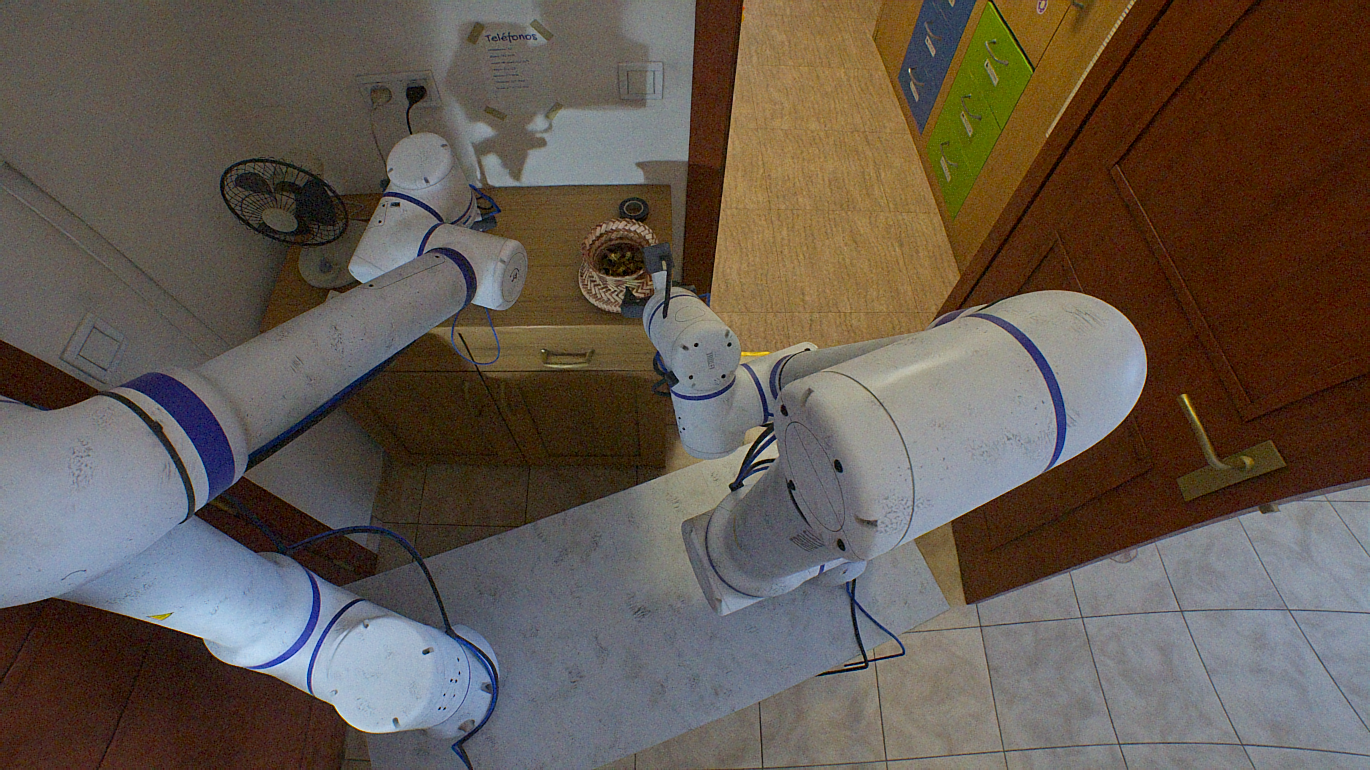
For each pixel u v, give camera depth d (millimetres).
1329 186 721
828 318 2186
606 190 1334
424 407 1504
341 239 1208
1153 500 994
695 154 1263
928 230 2405
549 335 1203
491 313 1172
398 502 1843
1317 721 1515
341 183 1316
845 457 325
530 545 1146
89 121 808
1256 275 807
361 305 612
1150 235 996
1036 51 1699
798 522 489
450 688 835
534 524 1167
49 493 327
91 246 813
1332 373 714
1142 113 1005
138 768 879
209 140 1050
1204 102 882
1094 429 358
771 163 2587
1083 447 368
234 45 1005
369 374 704
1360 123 696
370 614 847
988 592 1556
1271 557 1729
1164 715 1515
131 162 879
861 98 2832
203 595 604
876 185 2529
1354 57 704
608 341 1225
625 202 1290
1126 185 1049
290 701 1269
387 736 968
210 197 1061
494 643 1054
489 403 1465
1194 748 1477
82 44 799
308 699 1341
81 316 798
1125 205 1059
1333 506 1812
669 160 1289
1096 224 1143
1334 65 721
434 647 806
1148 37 984
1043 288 1336
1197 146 897
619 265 1175
